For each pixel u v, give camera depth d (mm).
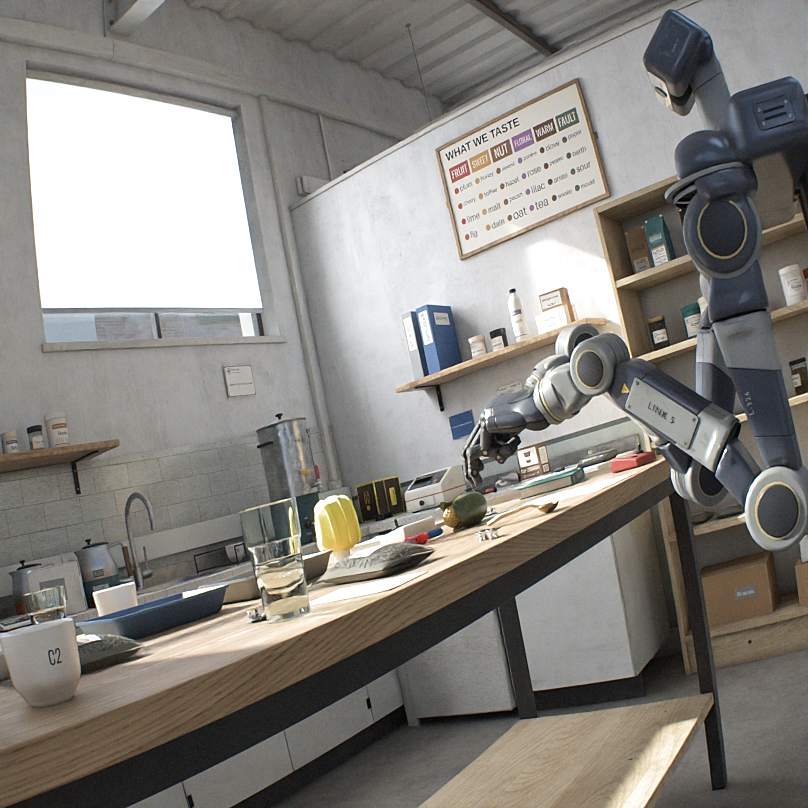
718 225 907
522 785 1982
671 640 3726
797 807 1826
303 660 817
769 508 895
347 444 4820
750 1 3267
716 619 3299
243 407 4327
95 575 2838
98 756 596
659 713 2162
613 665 3292
